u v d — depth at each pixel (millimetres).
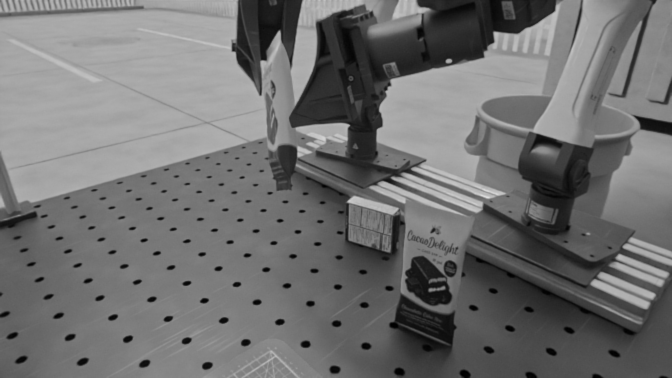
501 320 574
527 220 675
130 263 688
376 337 548
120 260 695
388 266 679
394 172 878
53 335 552
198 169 1016
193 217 816
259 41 582
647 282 584
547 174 608
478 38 398
